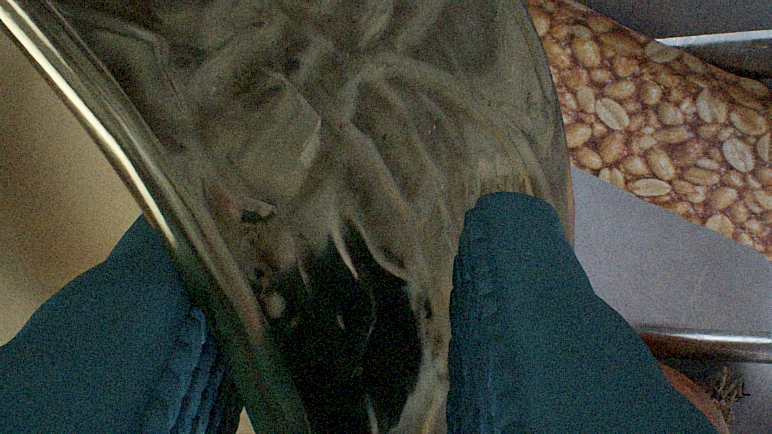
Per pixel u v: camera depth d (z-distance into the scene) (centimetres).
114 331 6.1
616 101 28.3
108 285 6.6
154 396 5.7
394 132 9.8
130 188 6.5
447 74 11.0
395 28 10.6
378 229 9.2
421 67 10.6
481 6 12.5
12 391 5.4
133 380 5.6
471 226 8.5
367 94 9.6
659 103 27.8
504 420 5.8
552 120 13.6
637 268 33.9
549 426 5.4
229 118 7.9
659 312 34.7
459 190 10.8
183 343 6.3
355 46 9.8
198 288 6.6
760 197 28.7
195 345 6.5
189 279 6.6
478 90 11.7
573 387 5.8
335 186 8.7
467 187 10.9
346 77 9.4
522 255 7.6
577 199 33.1
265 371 6.8
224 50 8.2
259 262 7.7
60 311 6.3
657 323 35.1
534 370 6.0
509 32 12.9
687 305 34.1
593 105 28.6
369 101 9.6
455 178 10.7
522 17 13.3
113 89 6.5
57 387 5.4
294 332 7.8
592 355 6.2
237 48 8.3
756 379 35.0
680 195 29.6
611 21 28.0
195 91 7.7
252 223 7.7
